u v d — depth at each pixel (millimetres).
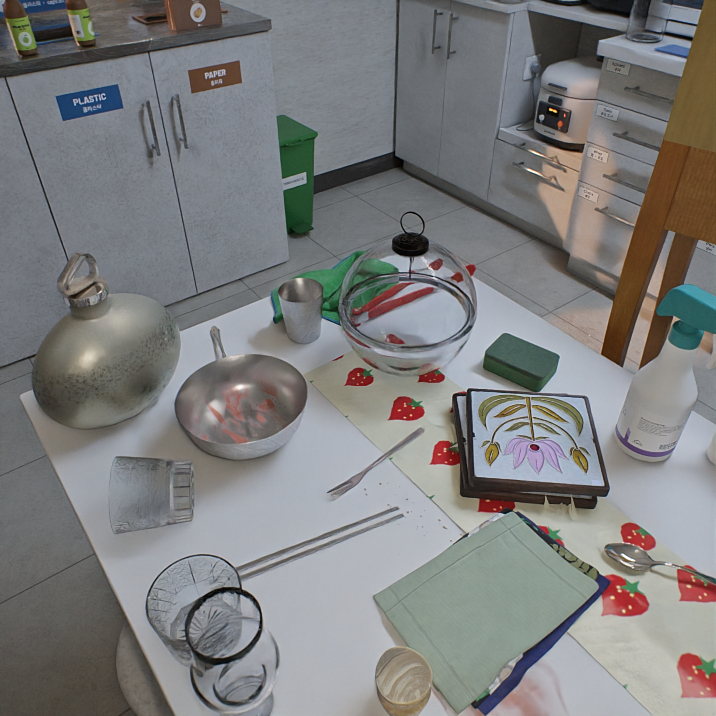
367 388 934
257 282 2506
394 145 3260
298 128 2622
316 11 2635
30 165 1845
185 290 2383
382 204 3016
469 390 871
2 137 1766
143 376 824
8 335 2064
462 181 2929
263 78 2138
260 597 683
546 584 677
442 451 839
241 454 779
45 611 1459
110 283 2186
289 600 680
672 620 657
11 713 1291
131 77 1887
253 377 901
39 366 772
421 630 641
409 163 3264
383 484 799
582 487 743
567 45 2646
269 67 2131
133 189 2065
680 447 844
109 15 2091
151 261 2237
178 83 1979
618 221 2208
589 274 2480
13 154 1804
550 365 924
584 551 718
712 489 790
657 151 1997
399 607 662
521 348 954
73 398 777
